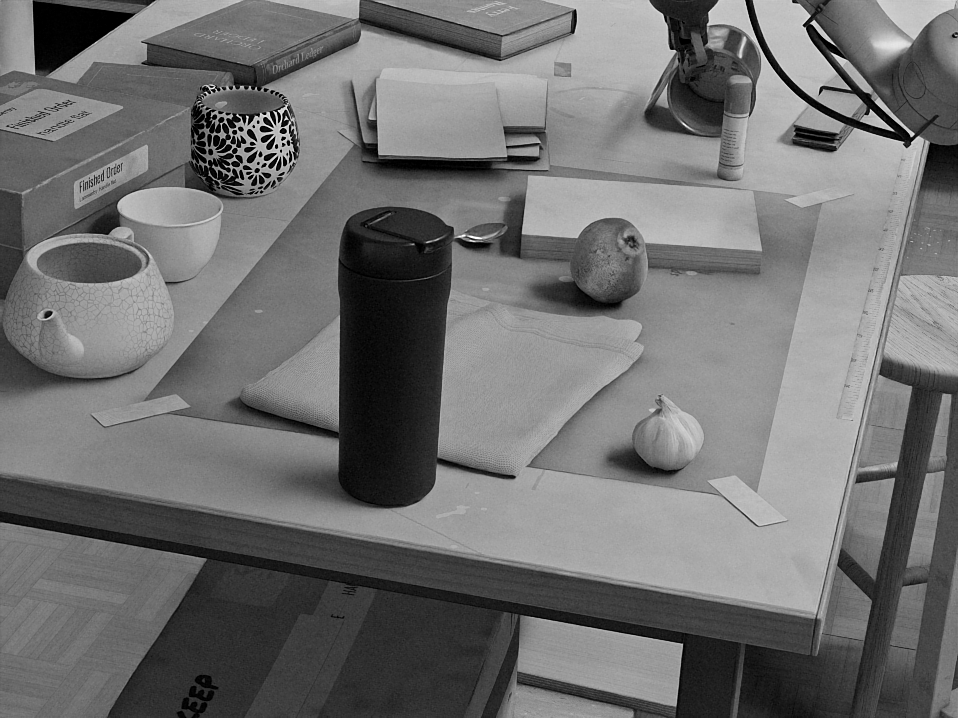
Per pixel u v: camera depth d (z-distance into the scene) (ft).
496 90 7.551
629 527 5.015
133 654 8.944
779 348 5.929
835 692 8.958
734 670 5.020
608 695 7.517
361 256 4.777
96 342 5.439
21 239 5.834
